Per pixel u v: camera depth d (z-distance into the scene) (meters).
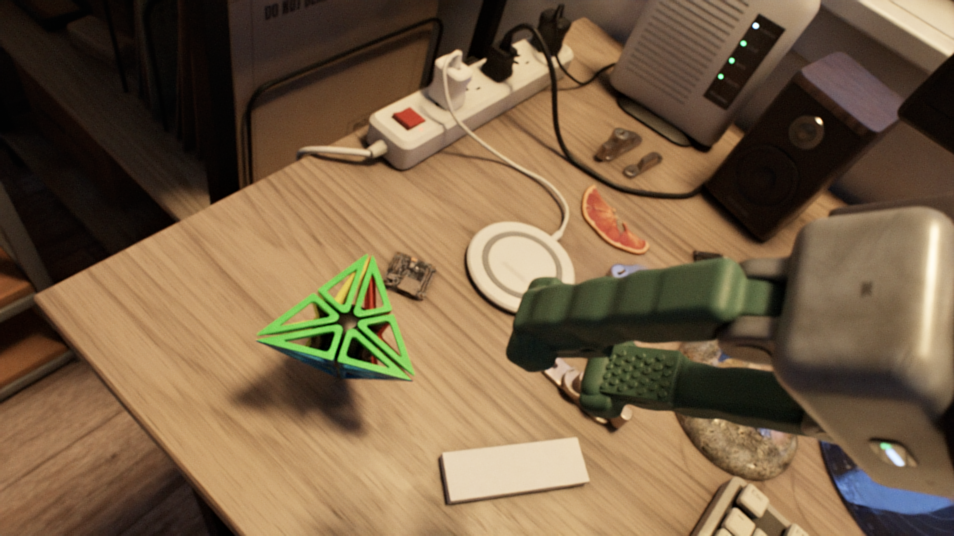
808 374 0.135
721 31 0.603
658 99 0.684
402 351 0.362
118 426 1.055
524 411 0.447
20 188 1.272
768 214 0.602
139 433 1.058
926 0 0.632
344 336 0.362
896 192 0.691
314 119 0.799
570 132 0.654
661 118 0.698
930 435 0.135
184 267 0.442
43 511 0.954
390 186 0.541
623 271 0.517
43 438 1.014
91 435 1.036
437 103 0.575
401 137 0.532
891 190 0.694
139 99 0.879
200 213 0.473
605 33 0.797
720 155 0.704
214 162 0.630
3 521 0.934
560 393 0.464
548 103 0.674
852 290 0.136
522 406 0.449
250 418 0.392
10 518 0.938
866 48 0.628
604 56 0.763
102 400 1.073
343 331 0.362
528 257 0.523
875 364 0.125
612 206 0.603
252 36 0.623
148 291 0.424
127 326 0.406
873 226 0.140
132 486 1.007
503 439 0.430
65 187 1.187
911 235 0.133
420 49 0.883
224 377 0.403
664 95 0.677
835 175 0.549
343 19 0.713
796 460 0.484
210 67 0.535
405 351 0.363
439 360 0.453
